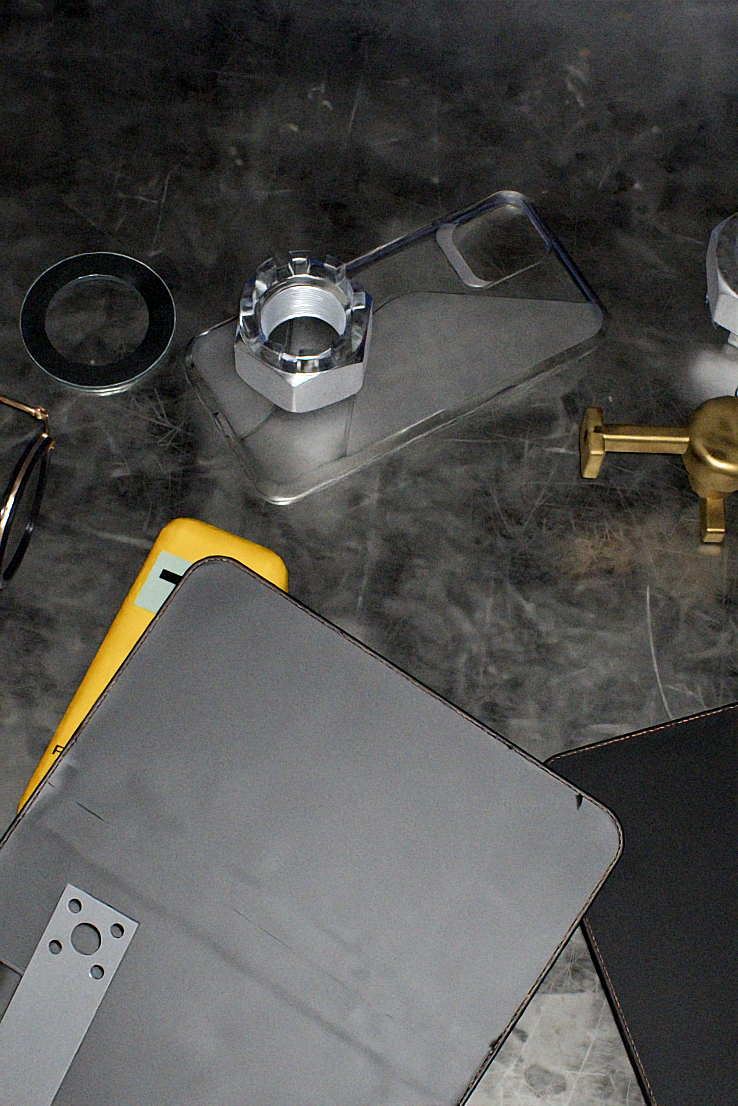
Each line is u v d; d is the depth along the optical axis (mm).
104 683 850
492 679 888
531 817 813
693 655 893
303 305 929
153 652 825
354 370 907
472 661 891
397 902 808
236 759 818
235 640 826
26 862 811
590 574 906
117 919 766
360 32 1005
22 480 860
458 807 814
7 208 967
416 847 811
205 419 930
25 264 956
